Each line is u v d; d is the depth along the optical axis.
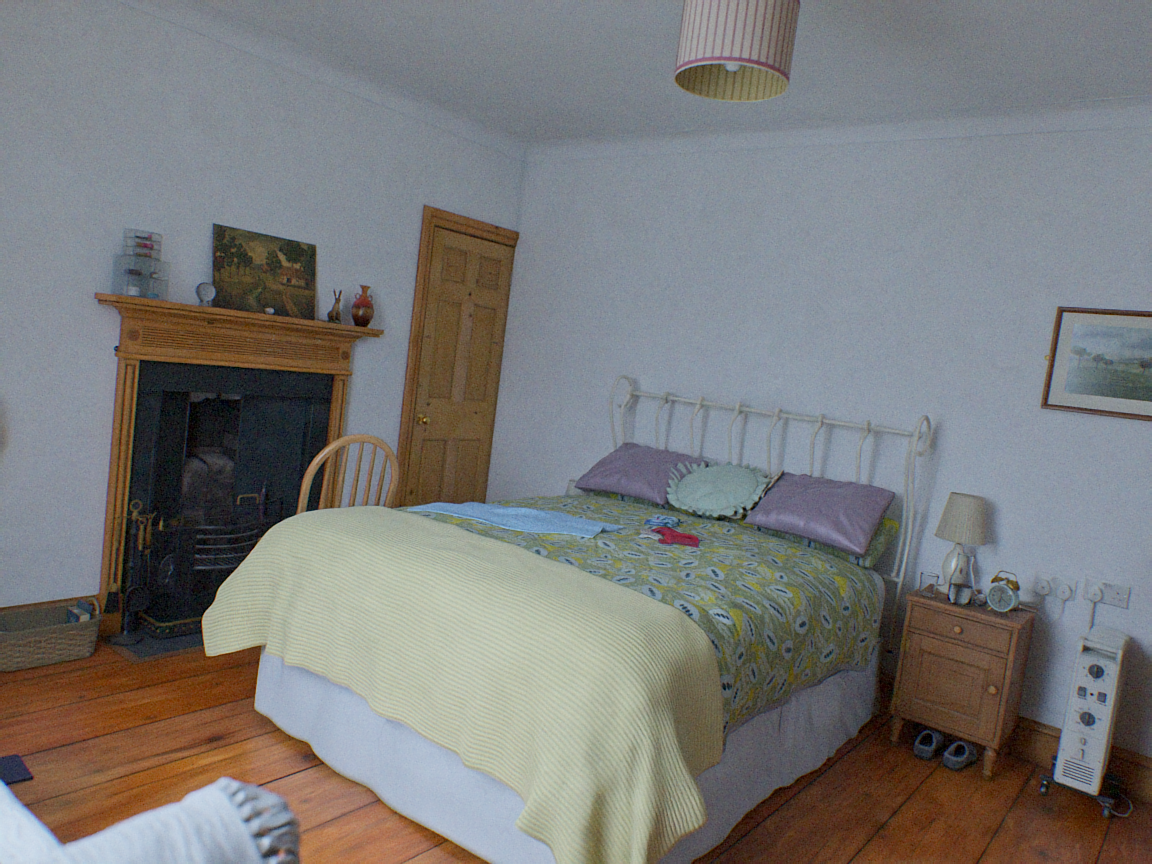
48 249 3.216
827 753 3.145
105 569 3.513
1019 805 3.044
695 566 2.826
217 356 3.751
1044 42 2.830
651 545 3.008
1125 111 3.263
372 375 4.494
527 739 2.109
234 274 3.771
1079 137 3.374
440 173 4.652
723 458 4.317
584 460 4.856
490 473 5.302
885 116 3.761
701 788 2.384
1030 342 3.472
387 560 2.552
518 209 5.171
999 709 3.176
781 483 3.781
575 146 4.887
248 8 3.430
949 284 3.665
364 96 4.198
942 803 2.986
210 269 3.720
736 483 3.841
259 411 4.171
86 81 3.232
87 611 3.344
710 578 2.728
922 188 3.738
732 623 2.419
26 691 2.966
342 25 3.489
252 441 4.178
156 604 3.757
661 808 1.978
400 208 4.476
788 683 2.702
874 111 3.726
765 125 4.112
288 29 3.617
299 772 2.656
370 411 4.518
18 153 3.094
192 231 3.633
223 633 2.819
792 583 2.857
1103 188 3.322
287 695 2.849
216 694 3.127
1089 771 2.993
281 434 4.207
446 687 2.279
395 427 4.669
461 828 2.331
